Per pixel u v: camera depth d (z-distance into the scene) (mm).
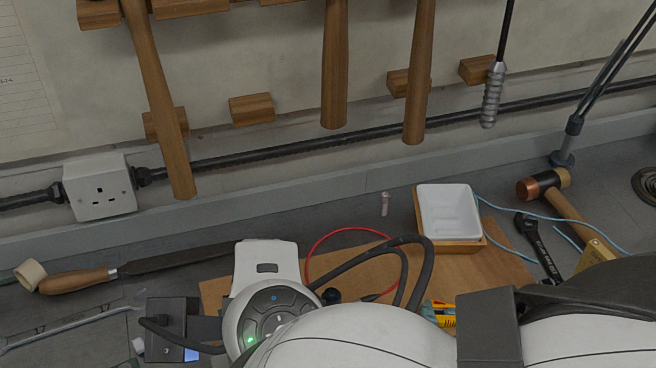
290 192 1023
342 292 936
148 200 988
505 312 223
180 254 968
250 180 1024
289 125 970
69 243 957
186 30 788
